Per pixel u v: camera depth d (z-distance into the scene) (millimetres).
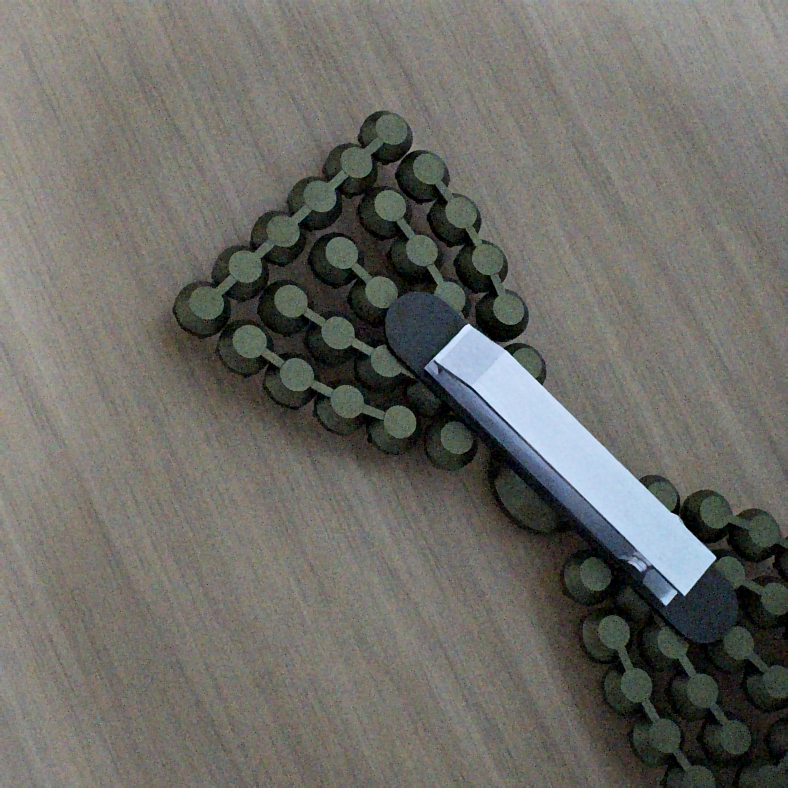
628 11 197
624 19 197
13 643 162
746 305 192
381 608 172
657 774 175
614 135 193
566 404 183
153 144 178
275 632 169
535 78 192
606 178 191
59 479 167
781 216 196
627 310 188
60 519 166
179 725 164
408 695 171
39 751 160
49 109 176
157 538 168
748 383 189
